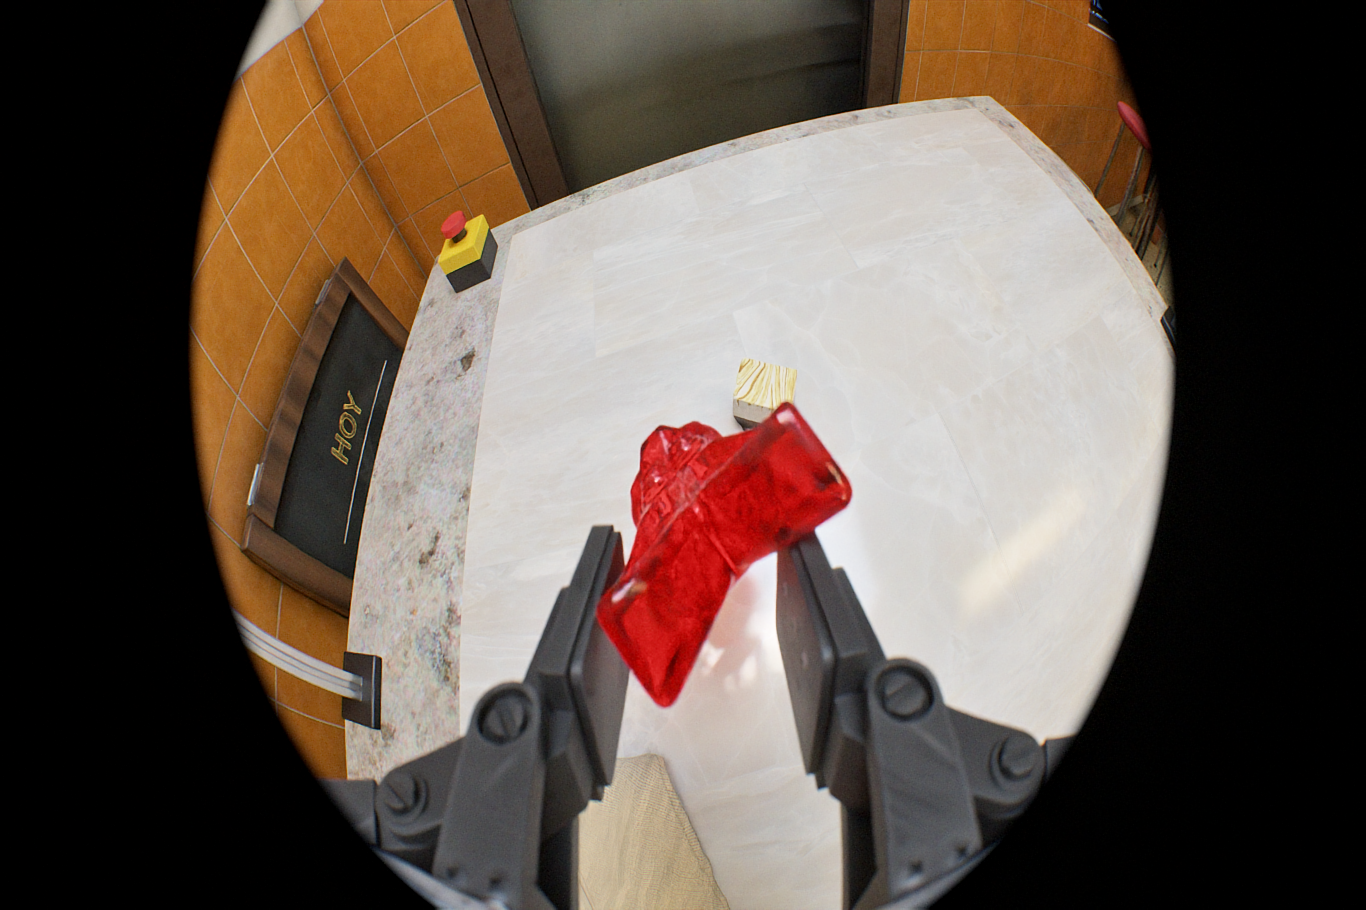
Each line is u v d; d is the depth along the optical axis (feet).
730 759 0.635
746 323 1.246
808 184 1.606
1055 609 0.575
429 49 1.773
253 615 0.708
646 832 0.525
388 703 0.741
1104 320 0.916
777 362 1.142
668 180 1.823
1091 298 0.982
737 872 0.496
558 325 1.414
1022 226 1.249
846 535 0.839
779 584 0.272
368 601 0.922
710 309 1.309
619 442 1.097
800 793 0.568
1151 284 0.901
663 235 1.585
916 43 2.351
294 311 1.352
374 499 1.137
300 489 1.131
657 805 0.550
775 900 0.443
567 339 1.364
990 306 1.083
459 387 1.352
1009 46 2.353
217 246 0.795
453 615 0.886
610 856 0.503
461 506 1.073
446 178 2.312
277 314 1.225
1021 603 0.624
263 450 0.996
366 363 1.748
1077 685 0.440
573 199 1.922
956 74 2.541
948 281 1.176
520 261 1.705
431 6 1.626
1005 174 1.450
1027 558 0.671
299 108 1.363
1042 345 0.955
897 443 0.928
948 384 0.979
